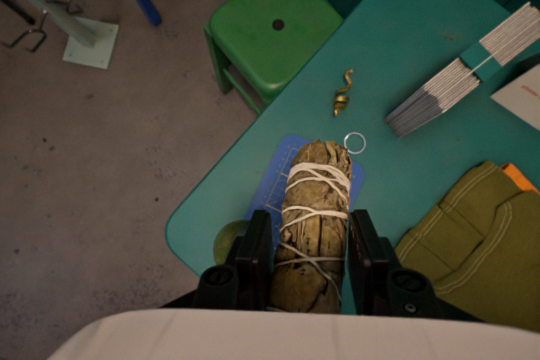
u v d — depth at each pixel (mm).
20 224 1161
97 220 1152
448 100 300
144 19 1222
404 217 406
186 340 50
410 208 407
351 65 428
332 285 112
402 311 72
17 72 1220
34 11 1243
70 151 1181
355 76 427
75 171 1173
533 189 395
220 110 1174
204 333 52
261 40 722
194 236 414
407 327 50
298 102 426
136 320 56
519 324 368
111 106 1192
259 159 421
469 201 396
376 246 95
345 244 124
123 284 1125
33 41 1230
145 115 1184
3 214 1167
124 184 1161
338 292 116
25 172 1180
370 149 416
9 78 1219
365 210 121
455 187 403
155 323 55
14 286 1140
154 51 1207
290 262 116
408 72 424
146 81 1197
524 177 396
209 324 54
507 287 378
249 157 421
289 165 416
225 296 81
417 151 414
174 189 1152
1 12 1247
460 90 306
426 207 406
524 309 372
